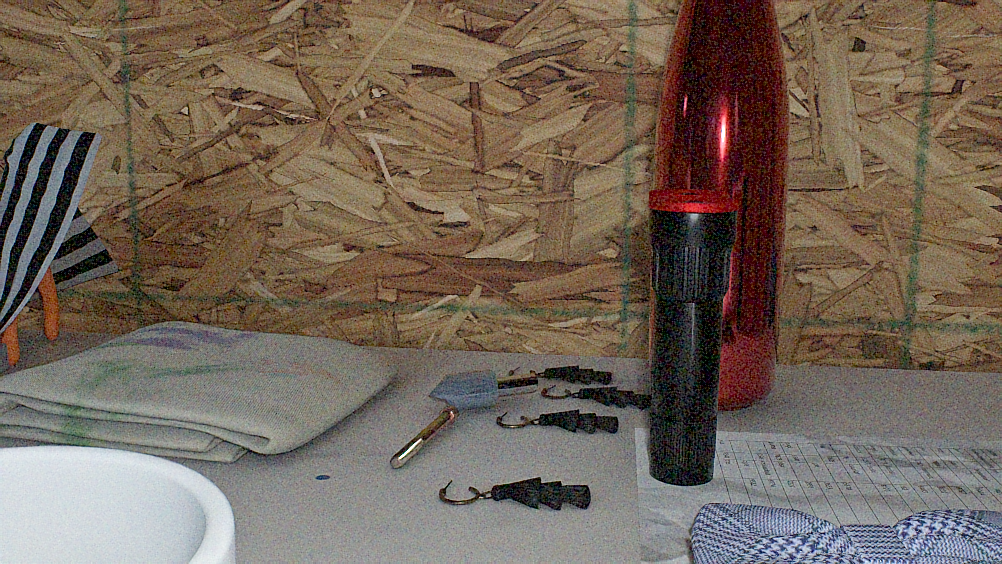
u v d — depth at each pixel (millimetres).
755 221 464
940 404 503
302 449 431
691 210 364
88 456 167
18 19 689
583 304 660
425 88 650
